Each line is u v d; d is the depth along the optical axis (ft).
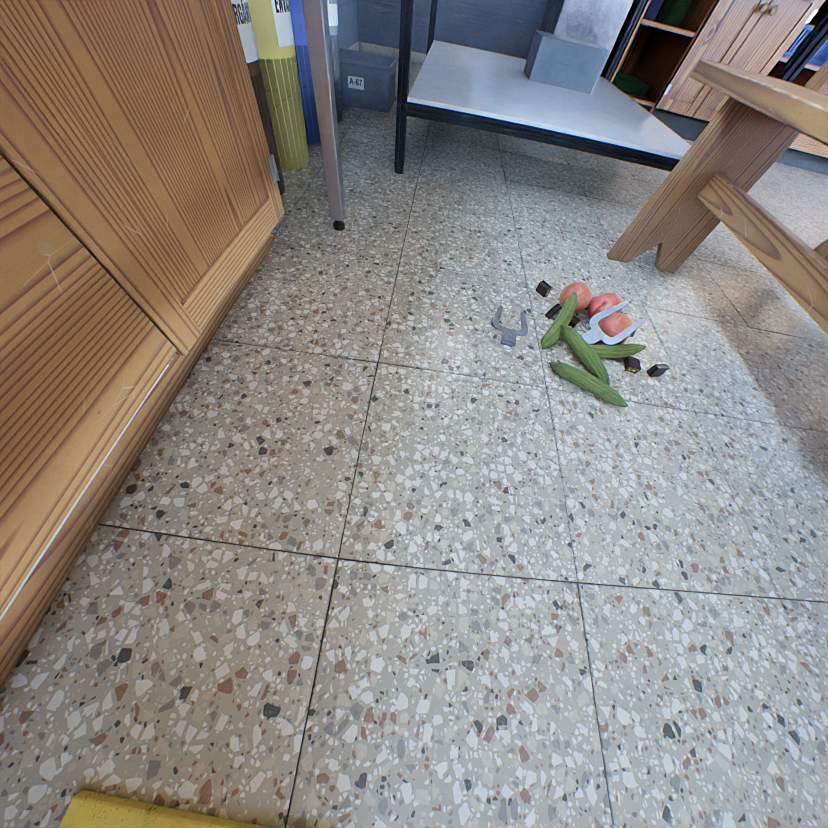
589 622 1.364
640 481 1.793
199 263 1.545
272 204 2.141
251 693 1.102
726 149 2.257
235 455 1.586
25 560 0.908
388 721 1.108
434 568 1.417
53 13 0.795
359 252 2.686
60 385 0.953
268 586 1.295
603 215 3.813
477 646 1.271
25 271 0.818
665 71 6.202
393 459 1.684
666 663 1.306
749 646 1.377
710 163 2.348
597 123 3.476
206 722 1.043
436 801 1.008
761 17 5.197
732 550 1.627
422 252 2.801
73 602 1.171
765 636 1.408
